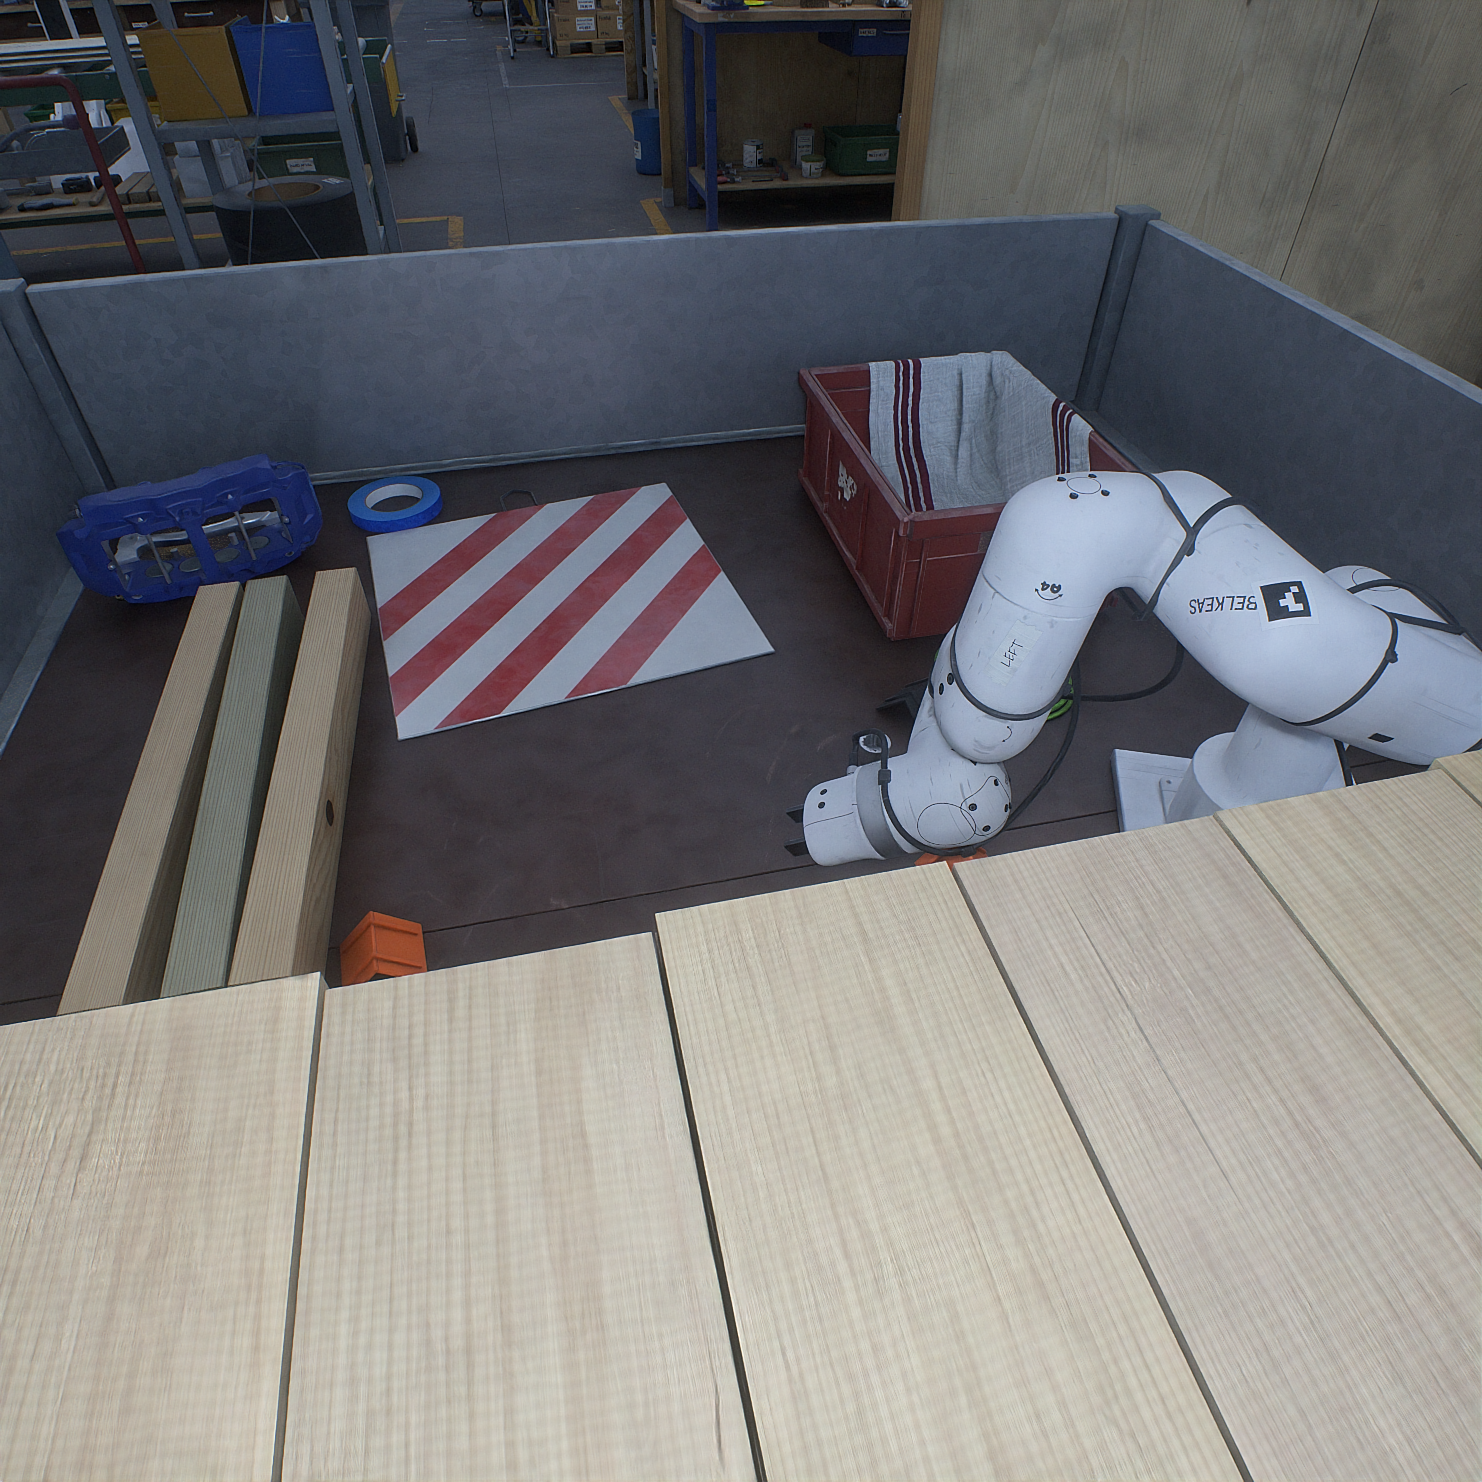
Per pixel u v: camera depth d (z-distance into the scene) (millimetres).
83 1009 658
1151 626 1114
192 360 1209
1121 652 1077
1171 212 2100
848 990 352
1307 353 1094
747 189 4444
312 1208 293
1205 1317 271
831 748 959
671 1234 288
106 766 934
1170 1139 310
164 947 743
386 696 1014
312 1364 261
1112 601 1115
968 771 683
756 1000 348
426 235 4505
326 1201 294
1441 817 416
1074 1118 318
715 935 369
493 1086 323
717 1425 252
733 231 1269
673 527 1263
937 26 1746
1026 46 1810
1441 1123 313
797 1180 301
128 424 1244
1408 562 1005
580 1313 272
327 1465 244
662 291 1286
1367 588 642
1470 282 2392
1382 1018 342
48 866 841
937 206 1983
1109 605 1144
